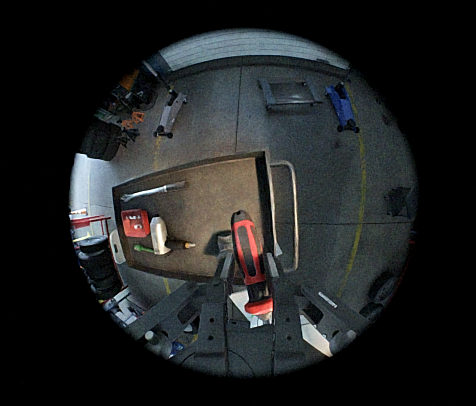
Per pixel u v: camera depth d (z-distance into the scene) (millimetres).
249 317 519
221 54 1032
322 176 1150
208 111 1219
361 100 958
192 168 418
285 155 1177
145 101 1202
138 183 451
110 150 1269
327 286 1237
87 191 1682
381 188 1053
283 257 1268
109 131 1119
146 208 455
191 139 1269
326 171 1140
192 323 1293
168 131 1232
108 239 1492
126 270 1639
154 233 385
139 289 1644
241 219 127
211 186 413
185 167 406
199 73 1187
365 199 1101
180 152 1296
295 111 1115
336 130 1077
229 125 1210
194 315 57
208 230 428
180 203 432
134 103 1182
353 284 1191
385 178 1030
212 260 437
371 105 938
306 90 1063
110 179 1498
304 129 1126
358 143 1051
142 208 458
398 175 983
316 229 1203
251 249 104
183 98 1130
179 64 1086
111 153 1322
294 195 348
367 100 938
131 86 861
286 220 1232
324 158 1130
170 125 1216
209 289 63
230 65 1122
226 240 361
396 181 998
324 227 1191
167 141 1305
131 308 1495
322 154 1129
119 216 463
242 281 405
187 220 434
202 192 418
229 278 80
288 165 344
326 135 1101
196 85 1199
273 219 350
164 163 1332
